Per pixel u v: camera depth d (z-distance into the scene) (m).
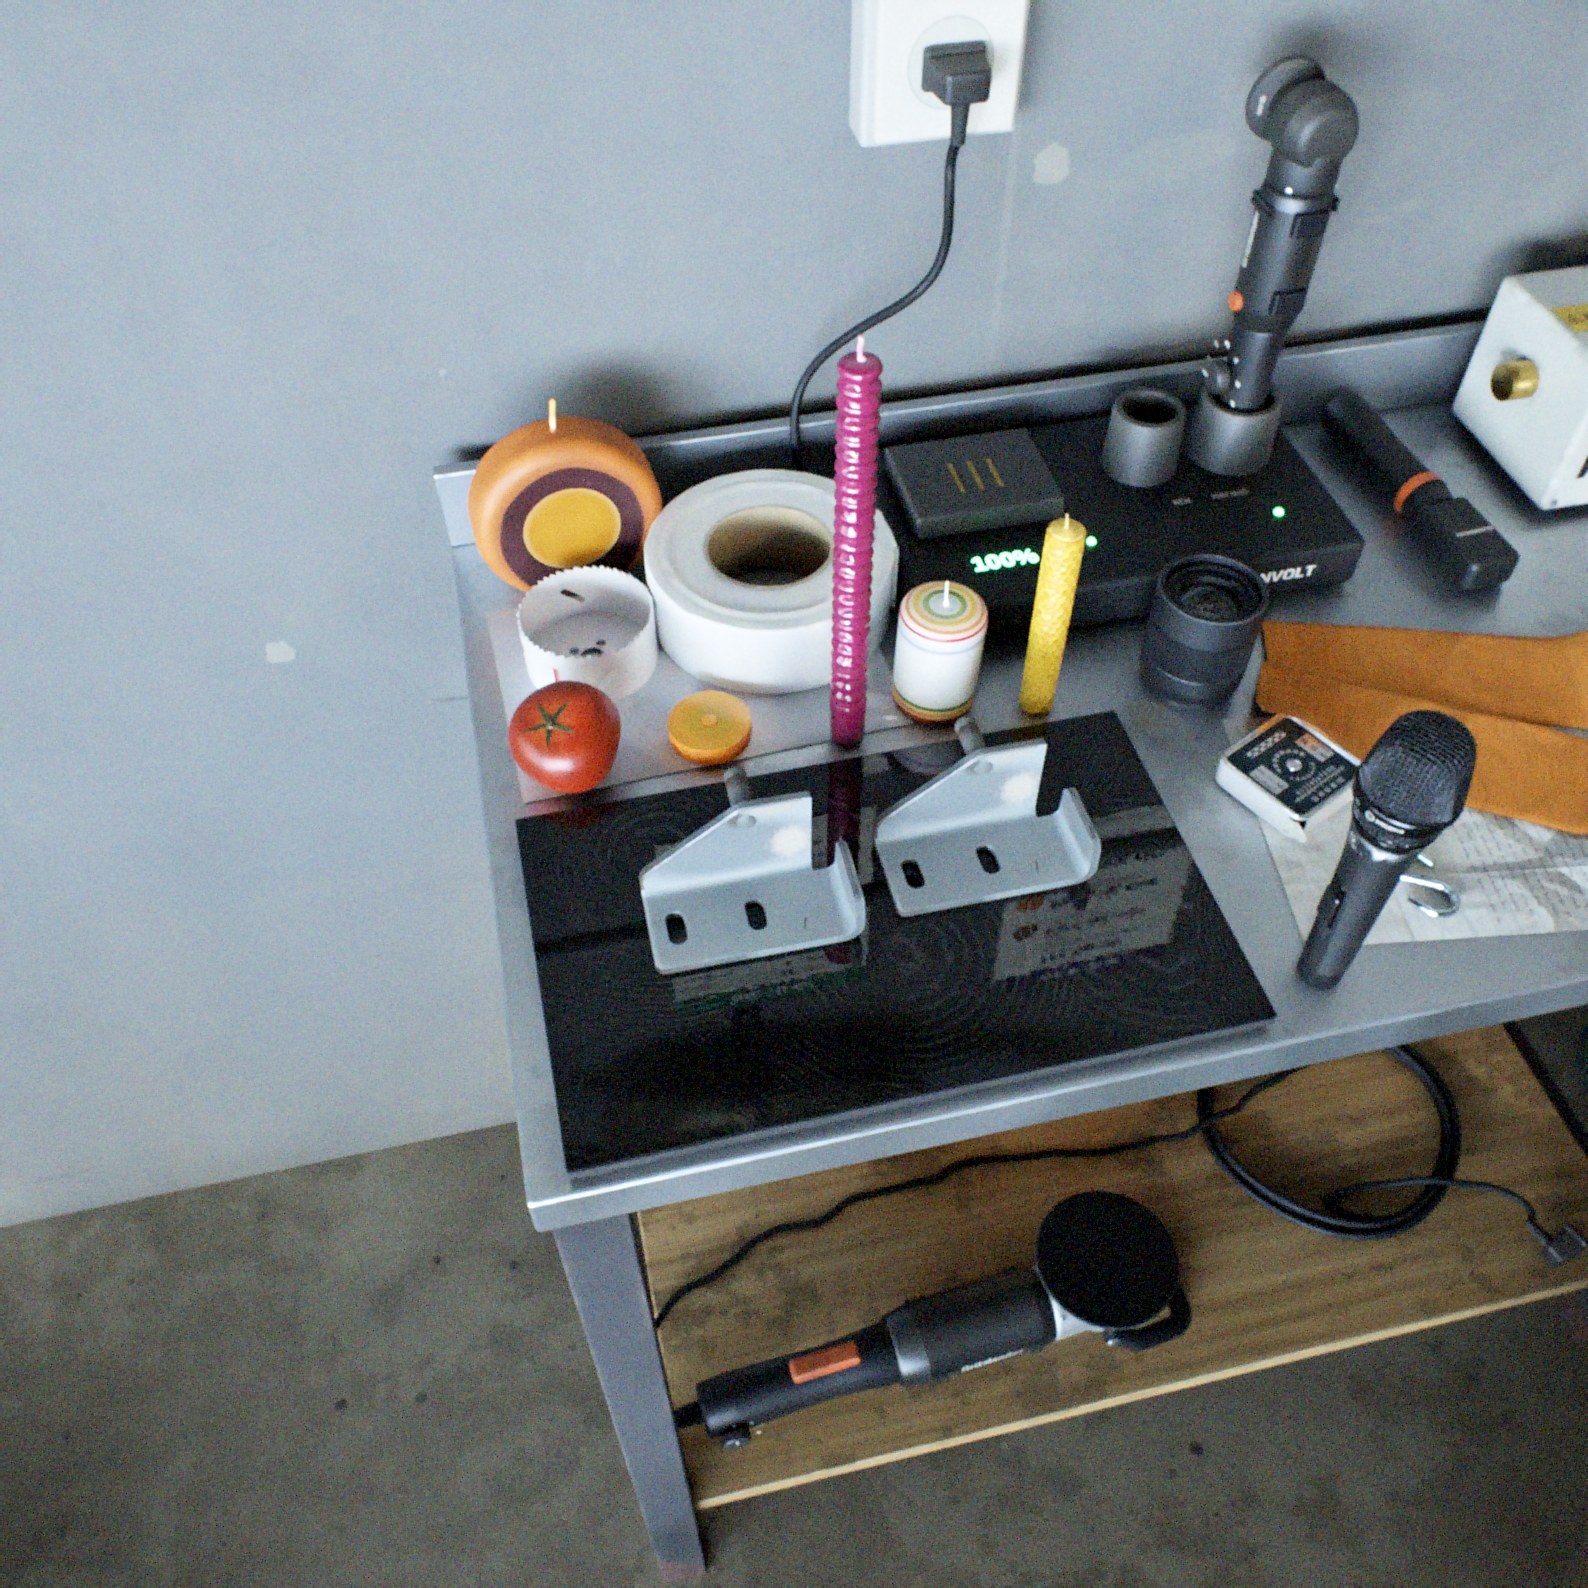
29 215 0.785
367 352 0.890
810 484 0.932
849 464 0.699
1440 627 0.923
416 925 1.325
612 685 0.868
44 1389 1.442
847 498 0.717
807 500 0.922
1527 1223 1.344
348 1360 1.460
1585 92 0.949
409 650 1.077
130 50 0.737
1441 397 1.080
